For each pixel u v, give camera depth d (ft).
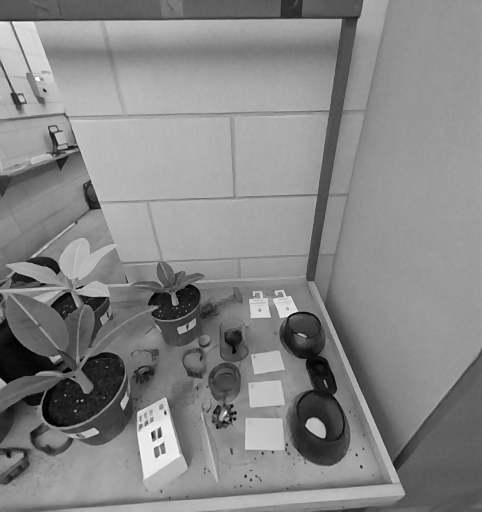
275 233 2.513
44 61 8.760
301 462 1.442
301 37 1.689
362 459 1.449
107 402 1.421
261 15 1.467
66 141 9.135
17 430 1.605
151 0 1.408
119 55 1.689
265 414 1.661
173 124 1.932
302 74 1.802
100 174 2.107
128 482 1.380
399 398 1.656
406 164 1.495
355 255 2.204
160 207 2.296
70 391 1.475
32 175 8.047
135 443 1.535
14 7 1.394
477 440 1.493
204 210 2.336
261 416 1.651
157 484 1.317
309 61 1.763
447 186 1.210
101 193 2.196
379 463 1.409
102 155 2.027
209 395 1.772
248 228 2.465
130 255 2.562
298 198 2.321
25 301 1.334
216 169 2.136
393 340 1.696
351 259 2.286
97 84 1.769
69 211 9.740
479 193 1.051
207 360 2.006
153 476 1.262
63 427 1.271
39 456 1.487
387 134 1.669
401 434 1.650
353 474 1.393
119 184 2.161
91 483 1.379
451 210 1.193
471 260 1.100
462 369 1.168
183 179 2.168
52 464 1.453
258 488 1.350
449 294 1.224
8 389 1.106
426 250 1.363
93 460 1.466
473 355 1.109
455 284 1.187
